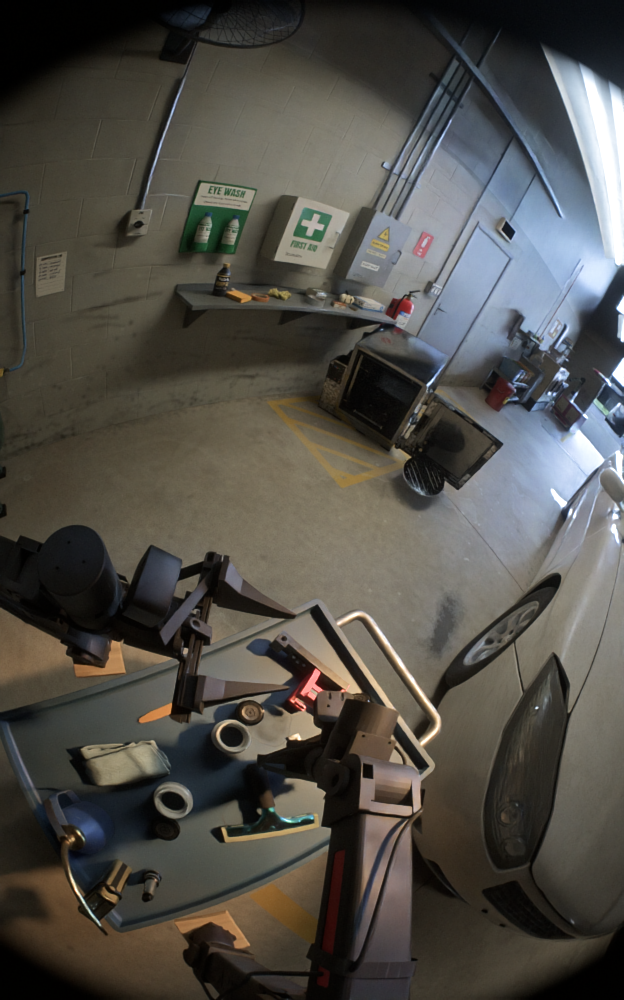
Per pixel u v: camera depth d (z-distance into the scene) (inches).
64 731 13.18
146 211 32.92
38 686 33.87
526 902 11.06
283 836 13.53
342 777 8.28
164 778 14.04
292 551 66.29
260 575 60.86
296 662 21.19
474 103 23.36
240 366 81.99
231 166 33.24
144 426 73.86
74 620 8.81
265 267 59.92
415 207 58.11
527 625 42.60
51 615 8.31
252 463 77.40
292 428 90.28
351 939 2.56
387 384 101.37
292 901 23.75
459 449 82.54
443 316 108.10
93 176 21.57
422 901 25.02
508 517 101.23
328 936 2.91
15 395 45.41
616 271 148.59
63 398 55.45
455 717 36.80
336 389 91.78
